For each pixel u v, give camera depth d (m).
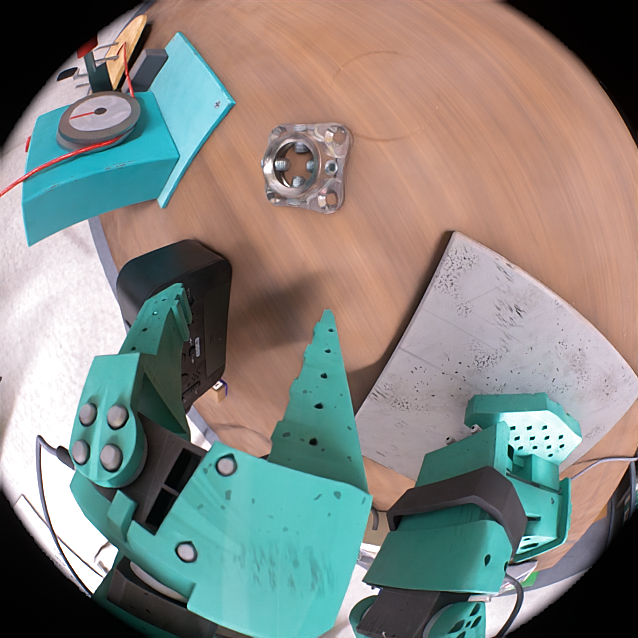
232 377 0.269
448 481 0.085
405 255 0.129
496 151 0.081
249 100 0.122
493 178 0.089
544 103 0.051
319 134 0.114
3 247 0.134
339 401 0.063
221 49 0.103
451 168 0.097
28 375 0.174
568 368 0.092
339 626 0.330
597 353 0.078
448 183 0.101
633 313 0.061
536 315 0.095
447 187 0.102
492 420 0.113
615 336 0.074
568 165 0.062
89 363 0.277
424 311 0.125
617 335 0.073
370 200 0.124
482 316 0.110
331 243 0.146
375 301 0.149
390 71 0.082
